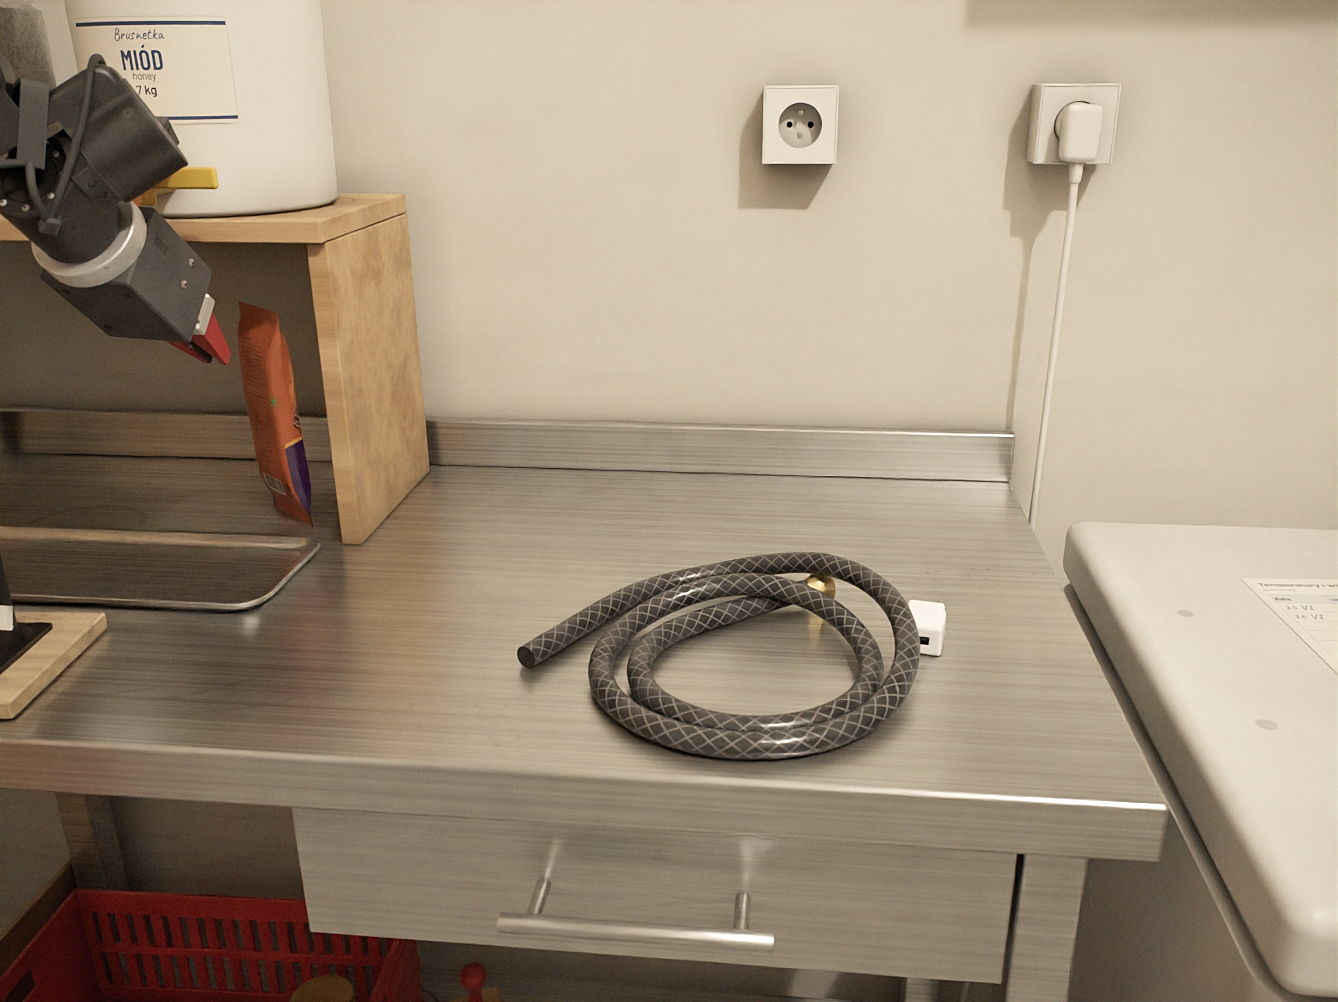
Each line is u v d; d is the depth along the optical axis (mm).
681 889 717
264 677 777
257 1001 1339
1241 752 700
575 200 1094
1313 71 984
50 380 1225
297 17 901
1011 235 1061
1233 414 1097
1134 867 825
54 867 1473
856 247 1081
